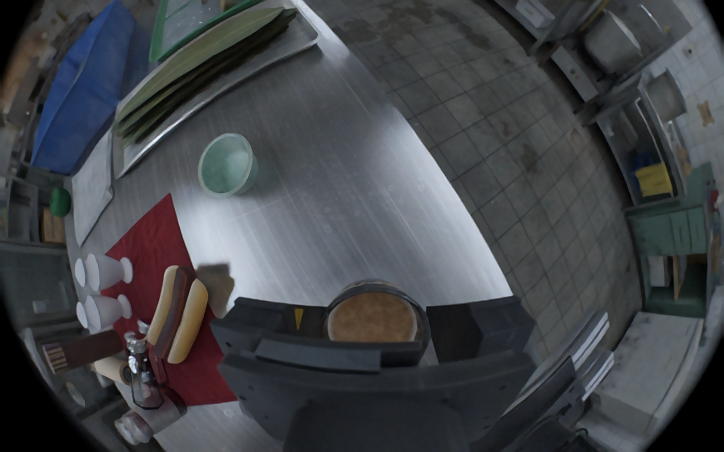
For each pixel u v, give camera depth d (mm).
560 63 1135
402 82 1222
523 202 1093
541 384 155
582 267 1013
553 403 134
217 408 168
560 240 1050
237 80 251
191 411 158
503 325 66
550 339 910
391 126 262
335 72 277
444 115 1184
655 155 880
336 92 270
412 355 59
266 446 156
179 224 227
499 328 65
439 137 1153
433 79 1237
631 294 947
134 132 235
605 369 150
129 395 135
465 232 238
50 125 118
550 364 183
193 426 148
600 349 185
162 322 163
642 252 917
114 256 205
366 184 246
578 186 1132
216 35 249
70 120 165
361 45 1281
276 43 289
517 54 1353
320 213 238
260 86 271
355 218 238
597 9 785
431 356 206
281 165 248
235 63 272
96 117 226
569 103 1285
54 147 150
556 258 1026
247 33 245
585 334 177
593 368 167
